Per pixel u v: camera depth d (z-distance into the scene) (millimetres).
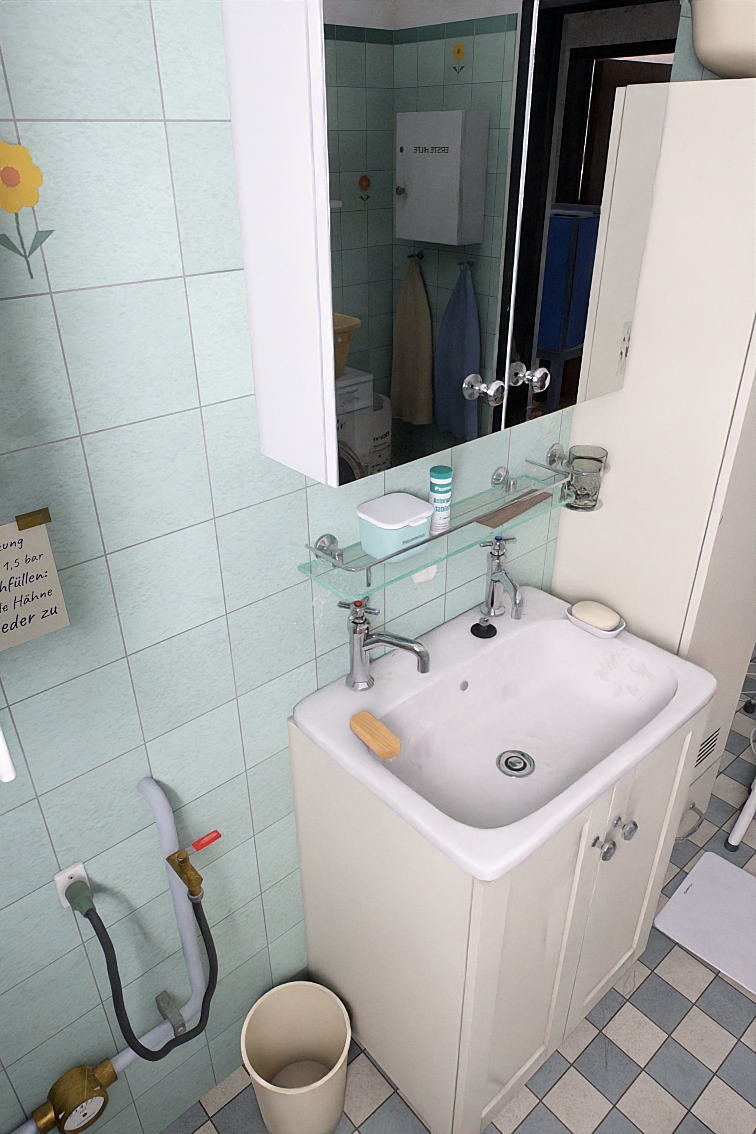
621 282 1132
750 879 1895
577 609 1402
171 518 960
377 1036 1409
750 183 1099
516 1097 1492
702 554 1357
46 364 791
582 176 988
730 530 1362
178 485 949
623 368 1223
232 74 795
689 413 1286
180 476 946
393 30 731
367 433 905
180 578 1003
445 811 1209
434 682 1283
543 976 1280
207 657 1084
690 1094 1495
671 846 1479
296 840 1387
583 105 940
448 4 761
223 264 879
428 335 911
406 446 957
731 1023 1613
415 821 1027
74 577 902
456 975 1098
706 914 1811
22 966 1070
